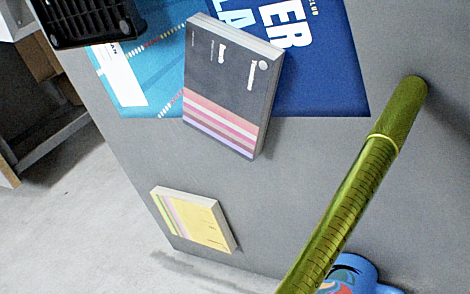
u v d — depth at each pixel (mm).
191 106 474
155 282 813
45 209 1417
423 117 331
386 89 338
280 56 372
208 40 394
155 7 445
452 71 292
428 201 380
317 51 357
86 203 1308
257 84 392
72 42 476
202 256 782
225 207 616
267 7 360
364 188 225
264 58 367
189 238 717
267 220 569
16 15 731
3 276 1100
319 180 457
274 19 363
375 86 343
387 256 463
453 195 357
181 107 529
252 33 388
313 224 512
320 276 189
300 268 189
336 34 335
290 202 513
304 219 517
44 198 1522
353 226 212
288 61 383
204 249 756
